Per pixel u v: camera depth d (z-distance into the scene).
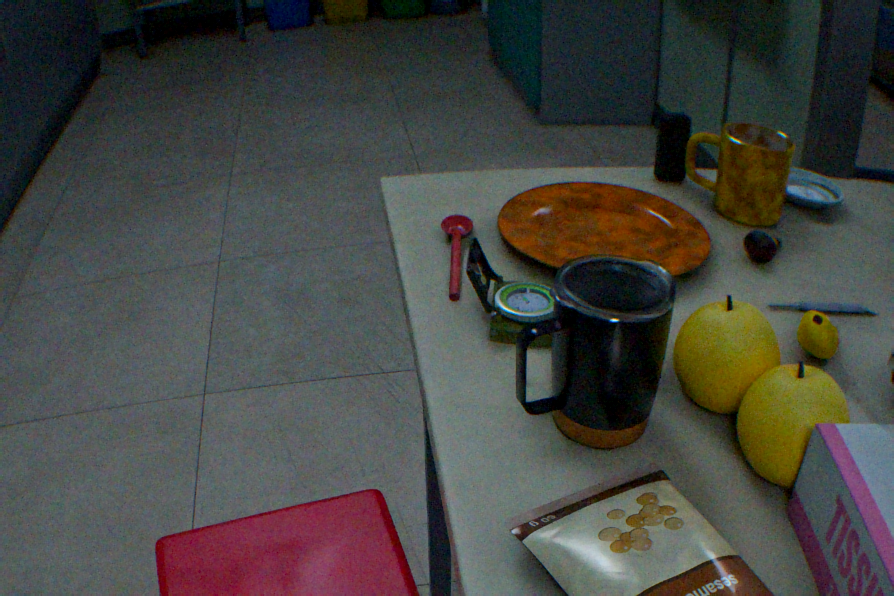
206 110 3.124
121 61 3.847
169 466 1.745
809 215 0.860
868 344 0.697
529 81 2.778
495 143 2.707
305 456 1.736
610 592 0.492
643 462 0.608
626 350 0.542
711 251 0.799
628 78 2.674
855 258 0.799
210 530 0.994
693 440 0.620
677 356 0.624
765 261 0.776
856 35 1.532
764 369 0.590
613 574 0.497
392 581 0.932
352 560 0.953
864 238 0.830
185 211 2.498
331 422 1.797
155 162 2.798
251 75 3.398
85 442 1.815
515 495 0.593
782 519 0.567
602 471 0.604
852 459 0.488
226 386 1.899
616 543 0.510
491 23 3.177
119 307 2.159
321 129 2.868
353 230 2.329
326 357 1.943
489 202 0.873
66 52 3.037
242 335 2.024
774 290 0.752
